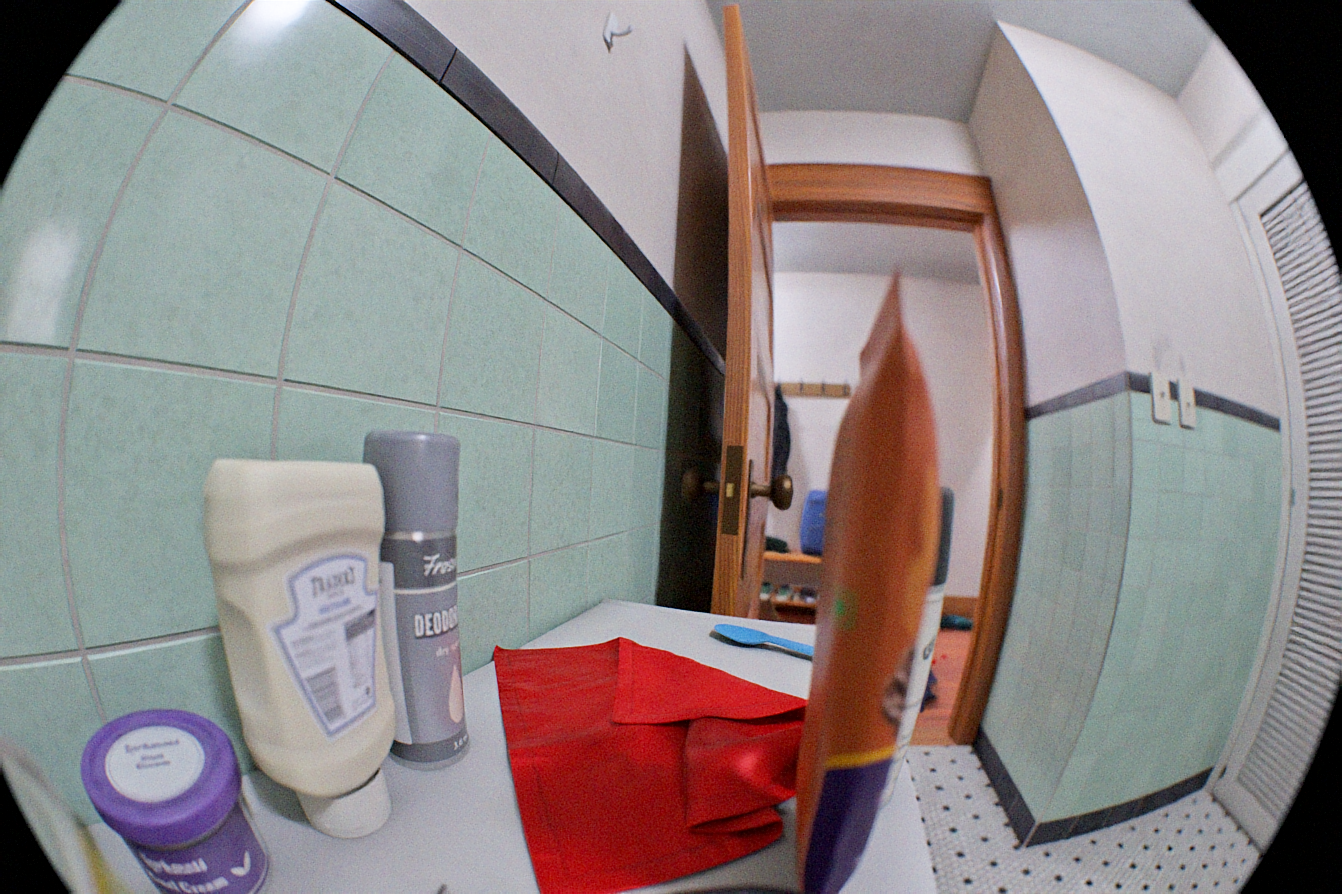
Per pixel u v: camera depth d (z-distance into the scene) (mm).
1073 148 556
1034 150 738
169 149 59
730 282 590
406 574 162
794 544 3072
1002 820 737
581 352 422
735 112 581
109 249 51
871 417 88
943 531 145
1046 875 457
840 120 1336
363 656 129
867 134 1303
